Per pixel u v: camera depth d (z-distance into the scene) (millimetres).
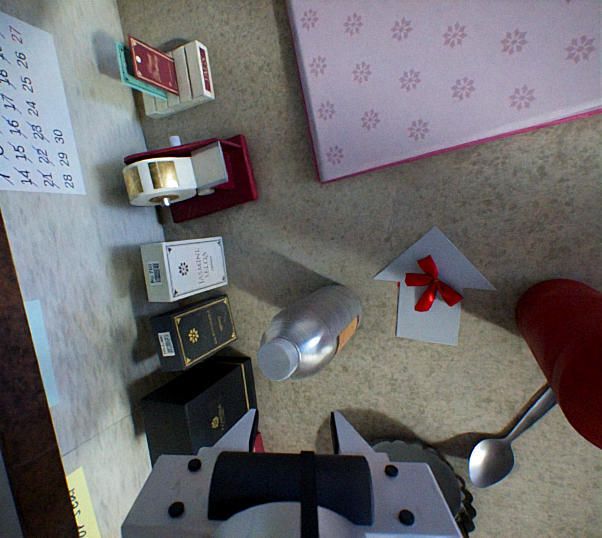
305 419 516
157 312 545
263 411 546
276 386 528
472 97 358
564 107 329
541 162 352
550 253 361
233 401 492
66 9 465
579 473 381
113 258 486
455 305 406
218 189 498
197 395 429
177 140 490
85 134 470
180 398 426
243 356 545
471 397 415
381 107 396
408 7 369
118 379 473
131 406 486
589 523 384
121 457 465
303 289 485
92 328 449
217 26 477
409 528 136
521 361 387
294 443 531
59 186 430
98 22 508
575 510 388
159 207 569
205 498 149
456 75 361
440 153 386
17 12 410
